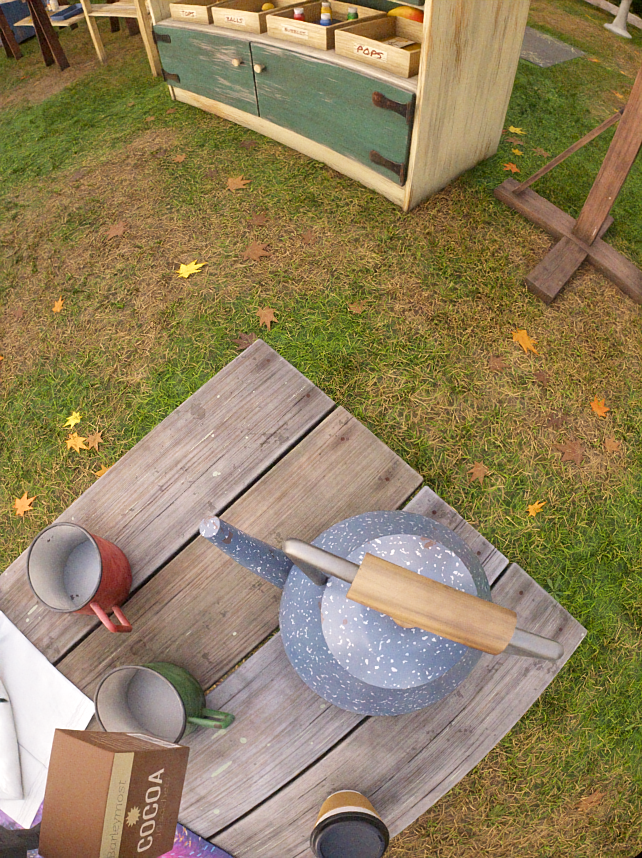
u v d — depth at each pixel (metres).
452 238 1.359
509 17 0.928
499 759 0.804
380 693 0.305
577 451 1.081
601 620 0.889
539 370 1.173
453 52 0.932
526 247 1.338
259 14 1.152
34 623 0.457
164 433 0.542
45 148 1.773
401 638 0.284
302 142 1.523
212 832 0.360
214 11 1.241
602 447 1.079
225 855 0.344
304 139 1.502
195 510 0.505
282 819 0.367
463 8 0.803
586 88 1.911
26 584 0.475
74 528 0.436
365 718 0.424
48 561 0.444
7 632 0.449
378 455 0.520
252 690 0.428
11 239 1.509
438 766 0.383
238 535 0.370
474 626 0.196
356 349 1.211
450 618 0.199
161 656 0.444
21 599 0.468
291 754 0.398
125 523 0.502
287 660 0.439
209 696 0.426
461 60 0.979
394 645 0.282
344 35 1.037
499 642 0.193
